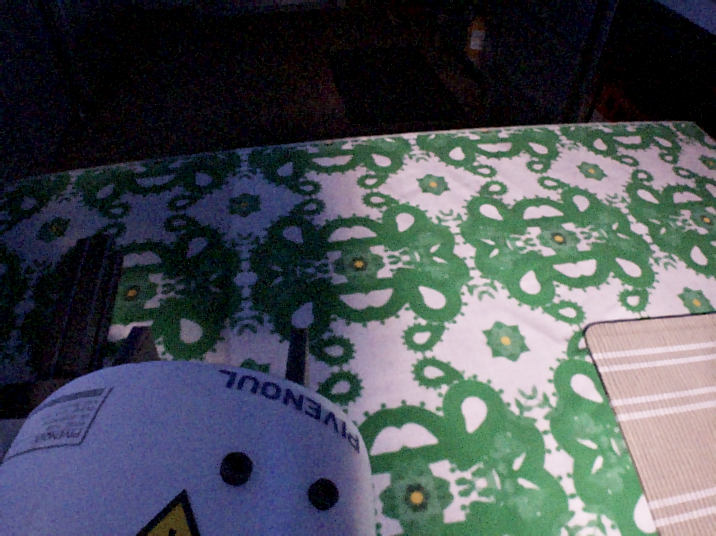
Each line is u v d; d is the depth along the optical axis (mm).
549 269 365
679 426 268
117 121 2082
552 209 417
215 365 83
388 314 332
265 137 1978
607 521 234
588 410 281
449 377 298
